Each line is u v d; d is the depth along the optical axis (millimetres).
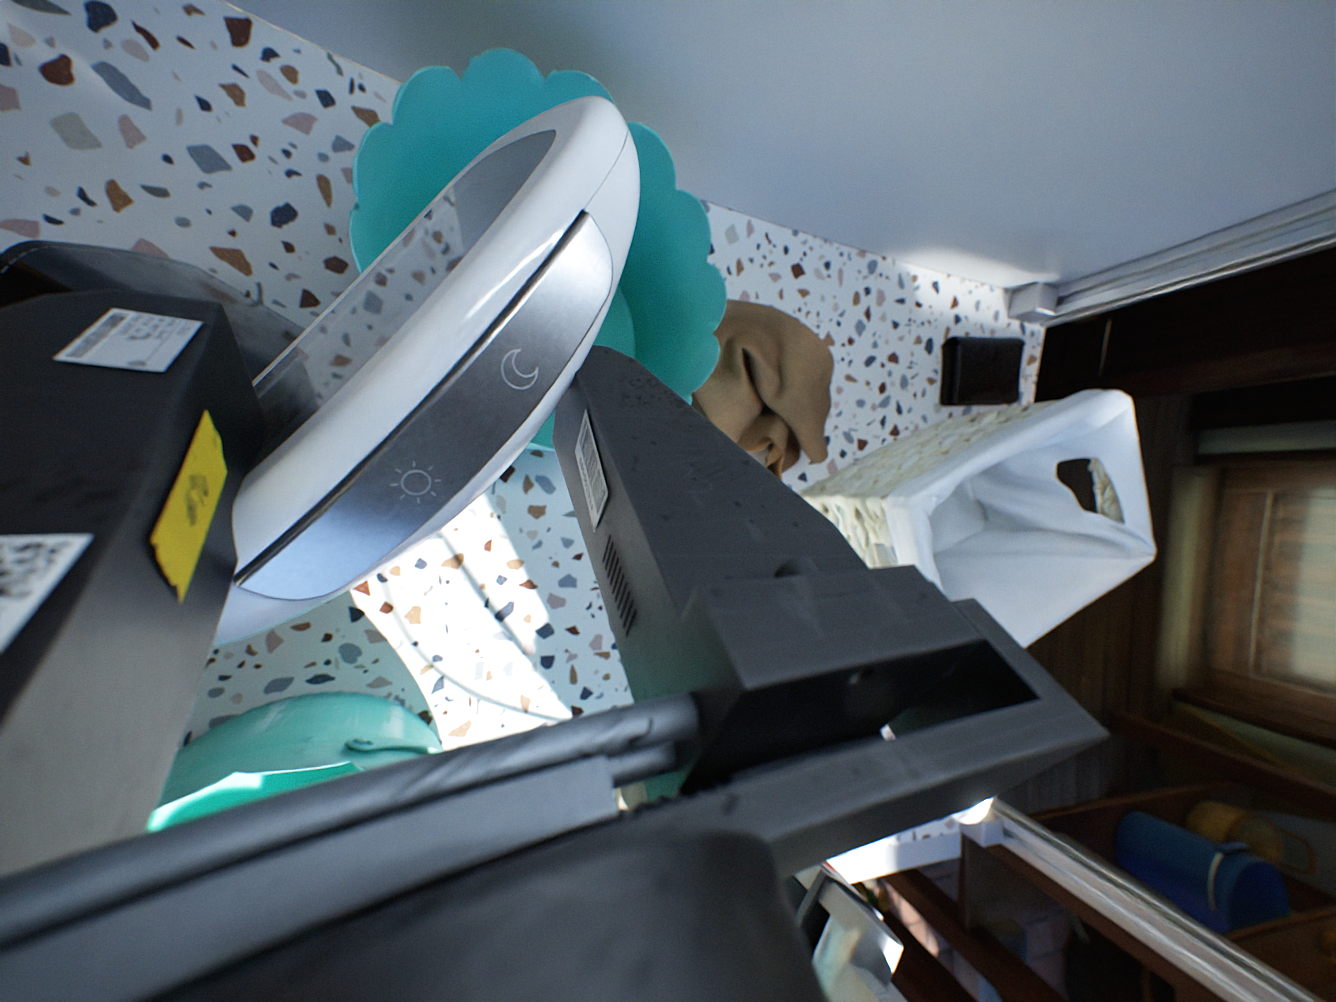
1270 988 452
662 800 65
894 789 54
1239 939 1158
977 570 492
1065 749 65
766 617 58
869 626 61
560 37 304
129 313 80
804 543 80
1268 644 2211
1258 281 1347
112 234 308
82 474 59
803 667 54
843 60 306
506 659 401
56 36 301
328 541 86
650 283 378
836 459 514
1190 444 2218
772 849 50
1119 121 354
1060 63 312
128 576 56
